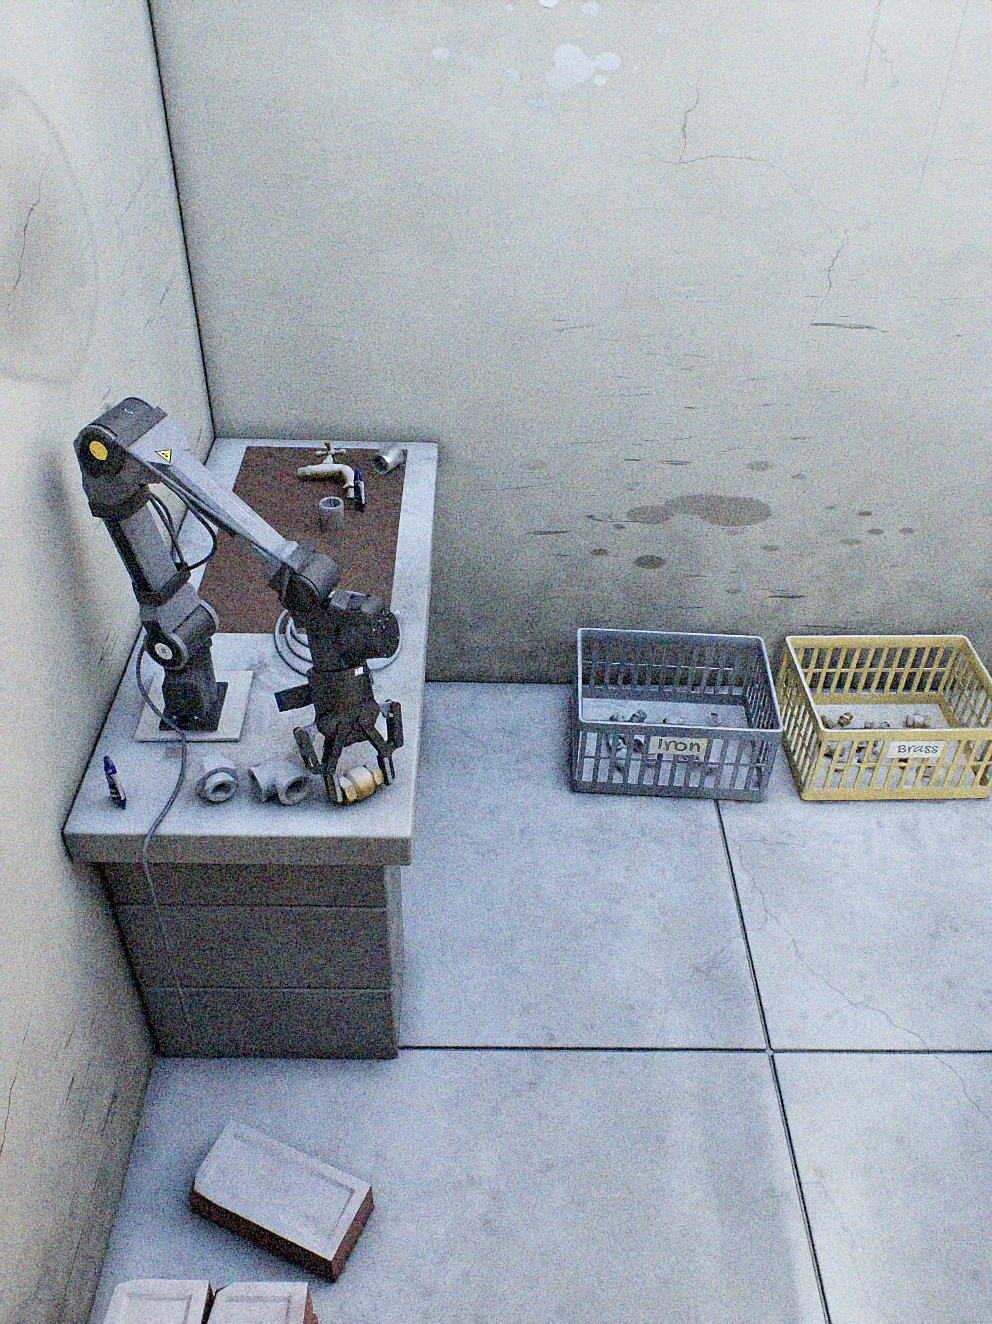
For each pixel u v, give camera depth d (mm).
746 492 2211
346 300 1951
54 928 1343
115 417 1246
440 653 2472
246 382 2049
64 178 1337
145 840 1343
